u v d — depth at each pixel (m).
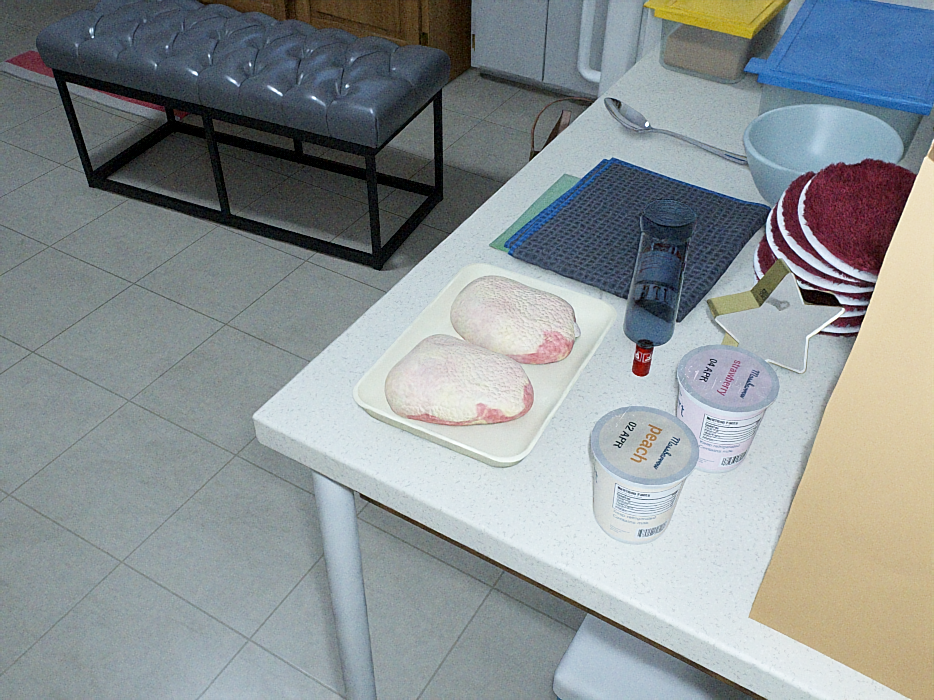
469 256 0.878
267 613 1.607
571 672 1.112
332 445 0.693
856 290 0.753
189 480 1.832
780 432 0.707
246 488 1.817
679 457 0.588
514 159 2.794
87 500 1.793
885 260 0.400
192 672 1.524
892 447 0.454
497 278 0.790
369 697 0.998
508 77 3.198
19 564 1.682
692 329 0.798
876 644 0.535
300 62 2.237
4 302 2.252
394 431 0.704
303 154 2.732
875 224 0.738
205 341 2.149
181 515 1.767
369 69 2.203
